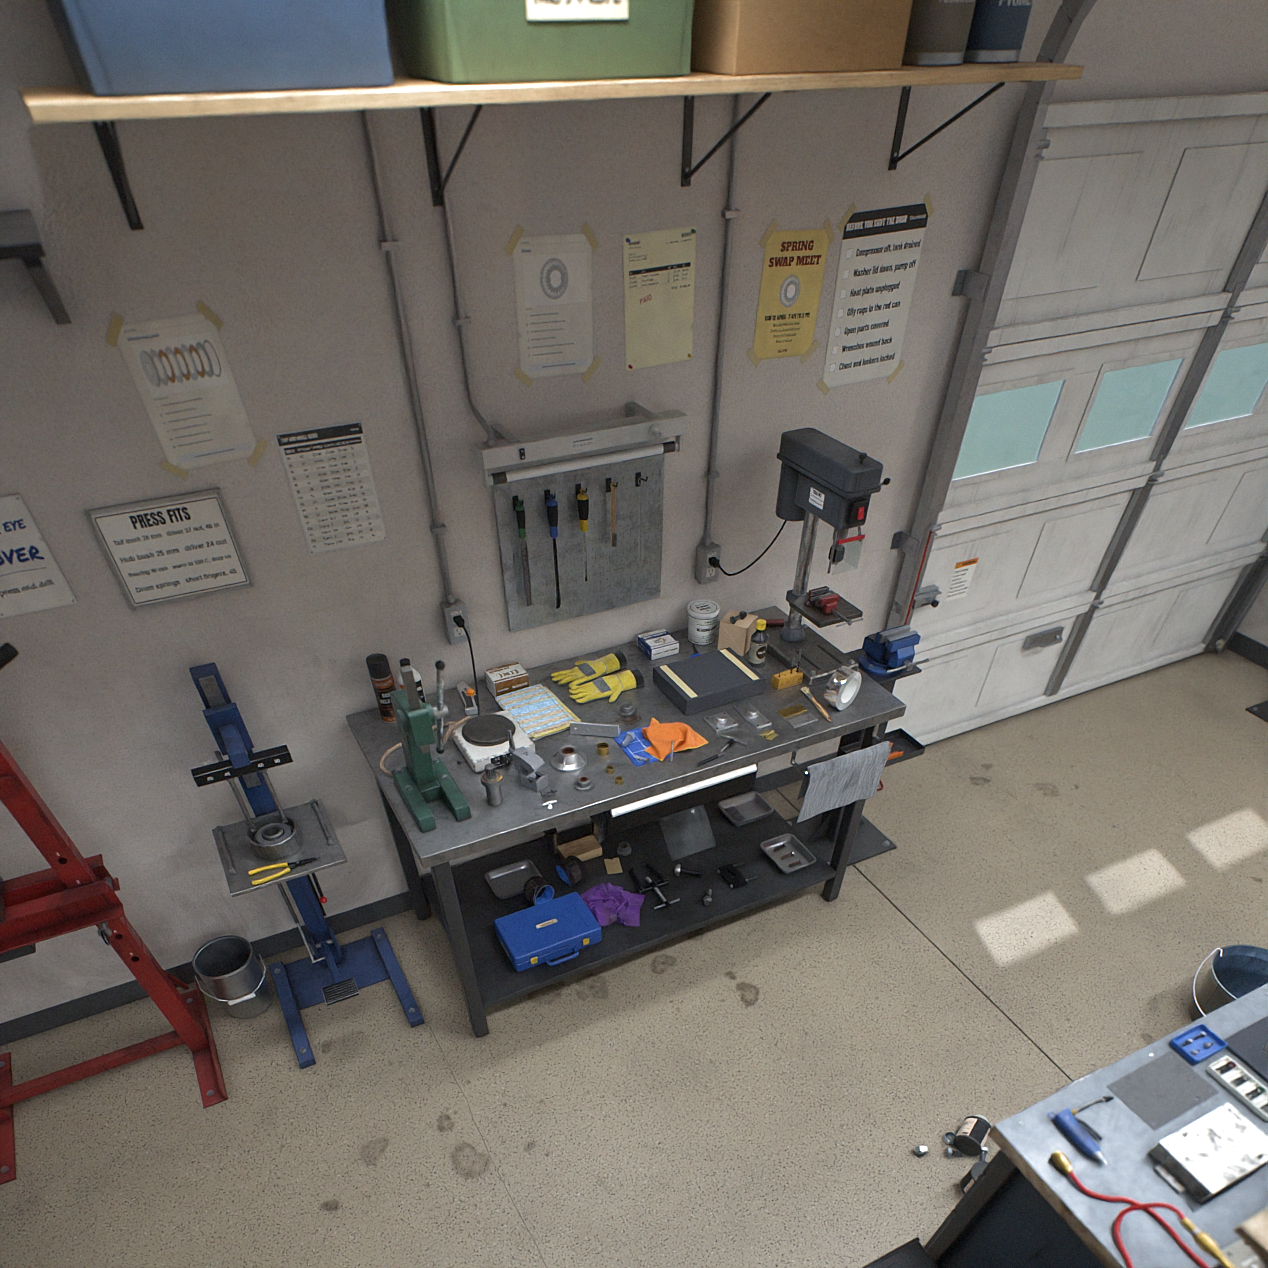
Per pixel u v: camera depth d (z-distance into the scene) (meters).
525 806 2.296
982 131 2.235
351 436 2.070
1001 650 3.795
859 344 2.497
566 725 2.522
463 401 2.129
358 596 2.355
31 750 2.251
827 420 2.627
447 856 2.195
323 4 1.303
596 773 2.392
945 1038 2.900
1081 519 3.423
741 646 2.789
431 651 2.573
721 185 2.051
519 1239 2.434
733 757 2.442
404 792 2.264
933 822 3.651
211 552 2.106
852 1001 3.006
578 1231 2.449
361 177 1.749
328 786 2.744
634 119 1.885
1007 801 3.745
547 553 2.500
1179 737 4.065
